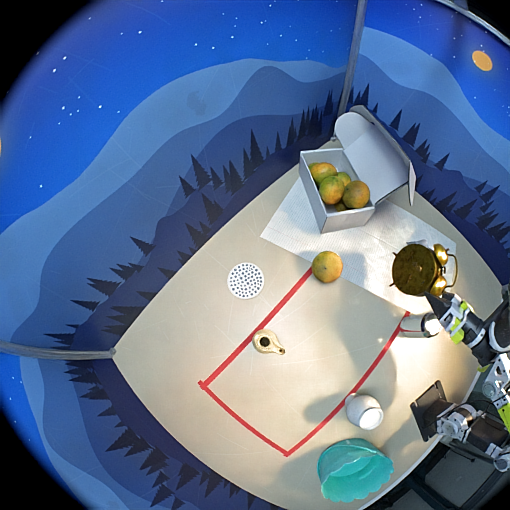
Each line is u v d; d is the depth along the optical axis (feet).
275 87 1.104
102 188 0.698
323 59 1.115
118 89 0.424
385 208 2.004
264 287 1.724
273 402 1.379
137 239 1.127
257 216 1.965
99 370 1.121
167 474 0.682
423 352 1.475
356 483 0.872
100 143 0.540
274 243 1.862
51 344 0.671
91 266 0.874
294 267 1.784
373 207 1.621
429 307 1.624
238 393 1.404
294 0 0.469
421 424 1.163
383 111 1.613
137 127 0.653
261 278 1.727
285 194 2.055
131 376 1.385
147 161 0.842
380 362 1.476
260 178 1.859
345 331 1.586
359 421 0.965
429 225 1.941
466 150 1.195
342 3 0.571
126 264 1.155
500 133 0.739
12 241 0.271
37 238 0.436
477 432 0.505
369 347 1.529
